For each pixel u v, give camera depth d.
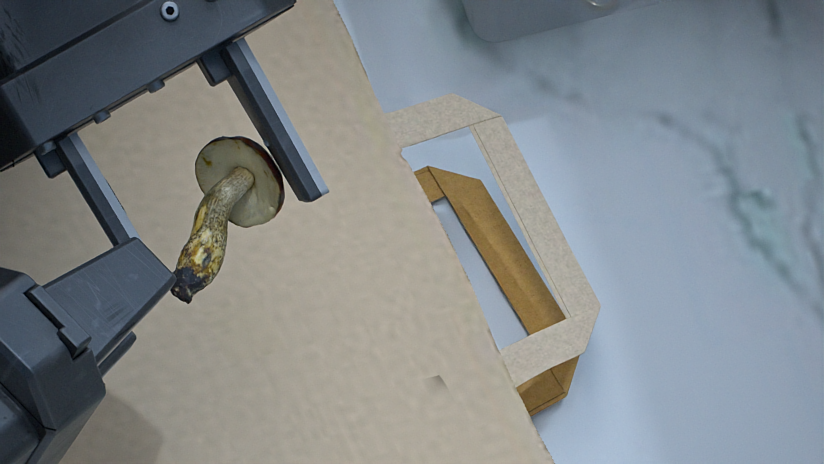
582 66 1.020
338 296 0.861
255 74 0.617
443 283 0.891
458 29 1.027
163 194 0.847
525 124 1.006
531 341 0.901
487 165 0.996
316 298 0.855
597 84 1.016
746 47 1.027
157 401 0.796
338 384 0.844
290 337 0.842
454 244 0.978
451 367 0.879
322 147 0.894
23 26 0.590
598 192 0.991
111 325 0.576
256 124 0.637
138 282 0.587
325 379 0.841
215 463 0.795
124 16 0.594
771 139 1.006
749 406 0.947
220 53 0.619
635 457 0.936
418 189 0.908
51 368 0.524
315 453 0.821
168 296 0.824
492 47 1.023
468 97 1.011
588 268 0.974
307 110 0.897
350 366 0.850
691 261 0.977
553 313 0.955
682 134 1.005
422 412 0.861
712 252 0.979
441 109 0.929
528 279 0.963
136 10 0.595
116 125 0.853
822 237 0.984
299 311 0.850
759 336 0.962
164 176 0.851
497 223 0.976
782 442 0.940
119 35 0.594
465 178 0.986
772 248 0.981
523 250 0.970
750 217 0.988
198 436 0.797
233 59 0.614
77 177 0.609
